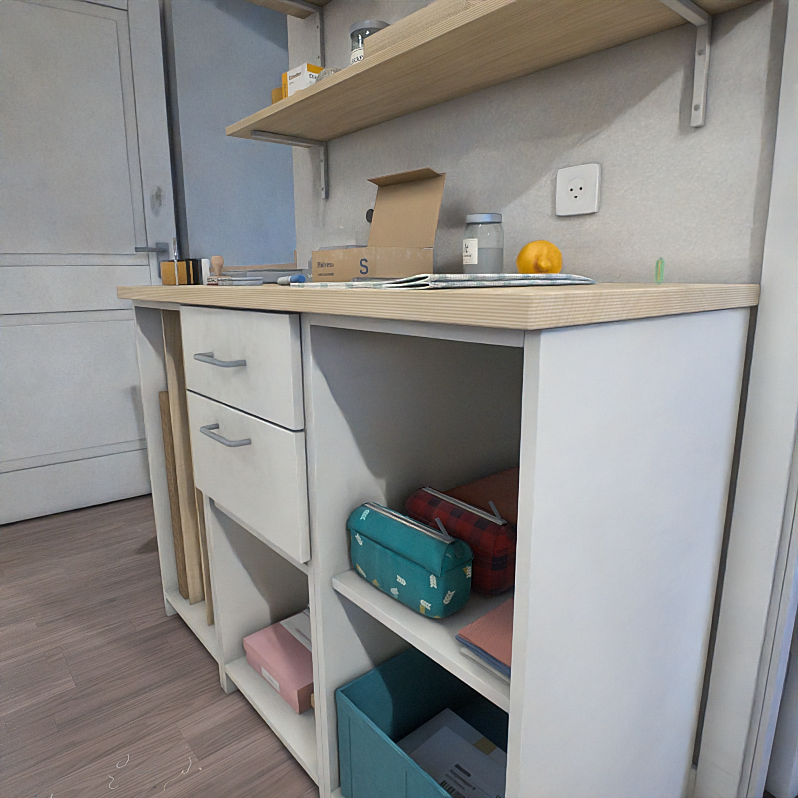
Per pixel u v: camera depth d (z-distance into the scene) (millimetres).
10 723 1156
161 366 1426
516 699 557
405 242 1151
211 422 1023
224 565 1194
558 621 569
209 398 1027
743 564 849
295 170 1674
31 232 2008
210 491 1079
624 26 823
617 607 655
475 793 866
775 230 756
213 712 1193
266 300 775
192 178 2360
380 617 760
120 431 2296
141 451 2355
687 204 852
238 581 1222
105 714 1185
